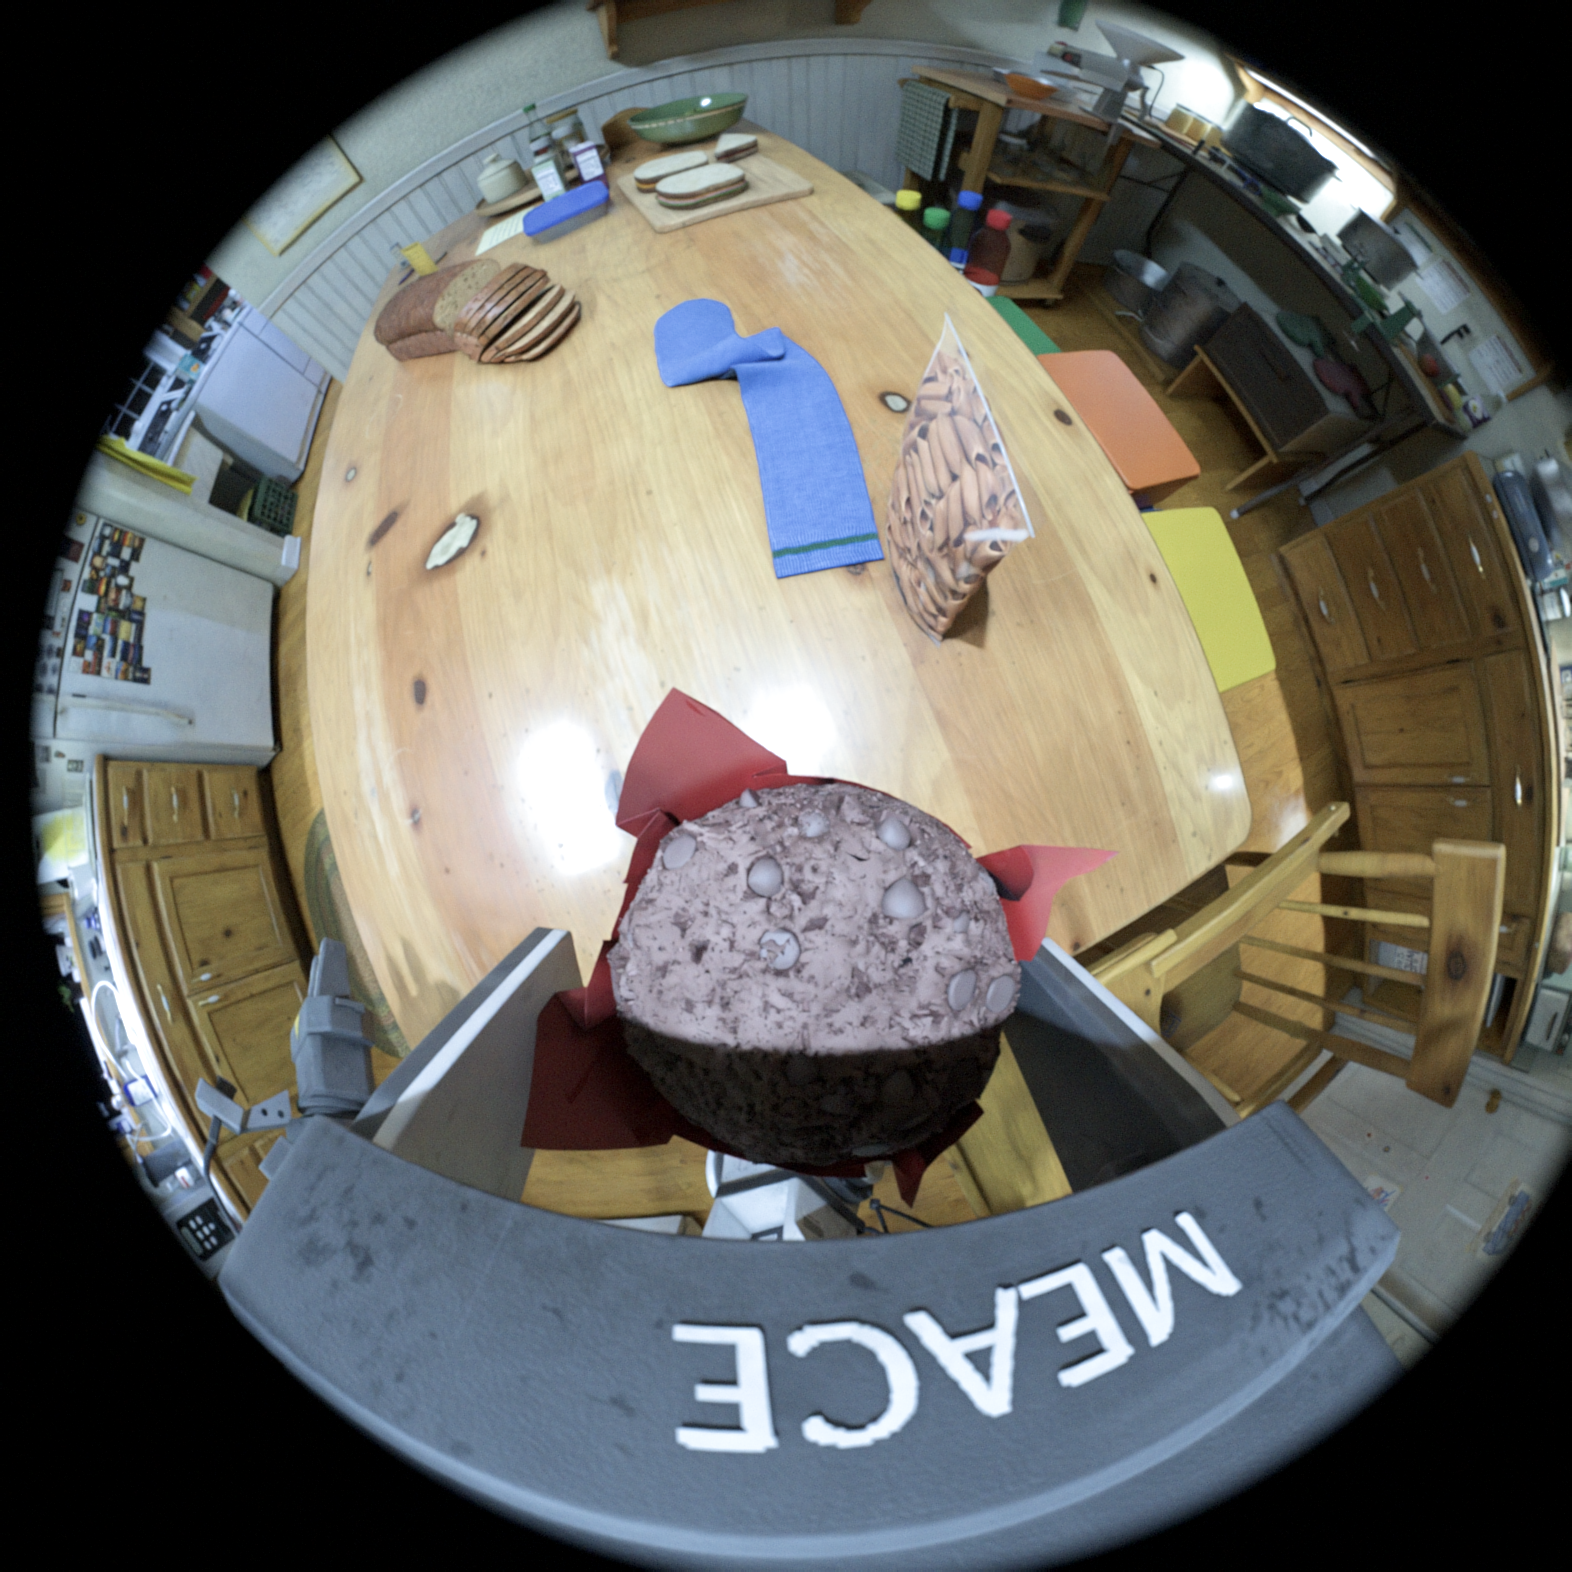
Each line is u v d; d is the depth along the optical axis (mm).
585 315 326
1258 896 326
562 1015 67
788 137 522
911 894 68
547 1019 64
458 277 230
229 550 617
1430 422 308
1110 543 341
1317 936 1136
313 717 307
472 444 319
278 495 898
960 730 332
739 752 81
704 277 332
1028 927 83
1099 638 338
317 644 308
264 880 818
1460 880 179
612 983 79
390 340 261
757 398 327
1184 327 920
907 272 340
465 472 319
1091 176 531
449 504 318
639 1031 67
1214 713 342
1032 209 673
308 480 1002
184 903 424
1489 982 129
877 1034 63
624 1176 1032
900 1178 64
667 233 331
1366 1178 487
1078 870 72
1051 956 82
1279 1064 1125
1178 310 877
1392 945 957
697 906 69
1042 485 339
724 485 329
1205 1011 534
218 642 646
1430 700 656
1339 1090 865
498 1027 50
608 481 325
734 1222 329
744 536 329
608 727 323
